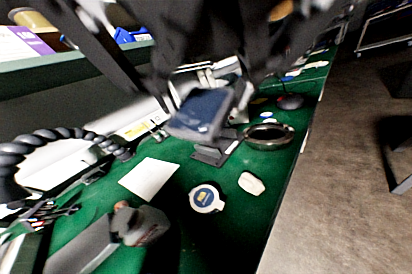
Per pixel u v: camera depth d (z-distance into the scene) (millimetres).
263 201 215
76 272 204
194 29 56
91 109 568
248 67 80
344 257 507
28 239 299
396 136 853
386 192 629
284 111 449
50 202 361
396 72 1522
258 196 225
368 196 640
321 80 569
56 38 548
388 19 4512
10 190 261
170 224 229
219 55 71
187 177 332
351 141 940
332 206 656
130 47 370
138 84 83
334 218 614
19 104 432
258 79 90
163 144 574
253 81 93
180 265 180
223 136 433
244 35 58
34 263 262
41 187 457
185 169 364
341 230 572
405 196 594
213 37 61
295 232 620
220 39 62
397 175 672
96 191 430
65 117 515
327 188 733
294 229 631
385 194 624
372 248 502
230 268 160
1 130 417
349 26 5342
